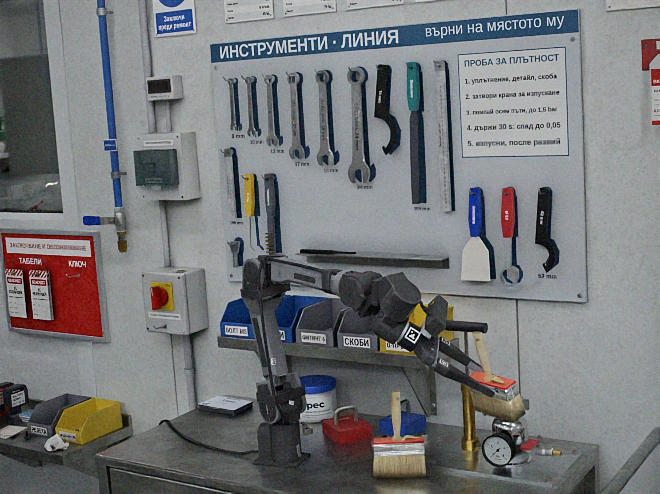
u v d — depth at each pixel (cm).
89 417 274.5
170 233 267.7
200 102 255.4
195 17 251.7
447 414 231.5
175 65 257.9
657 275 200.7
